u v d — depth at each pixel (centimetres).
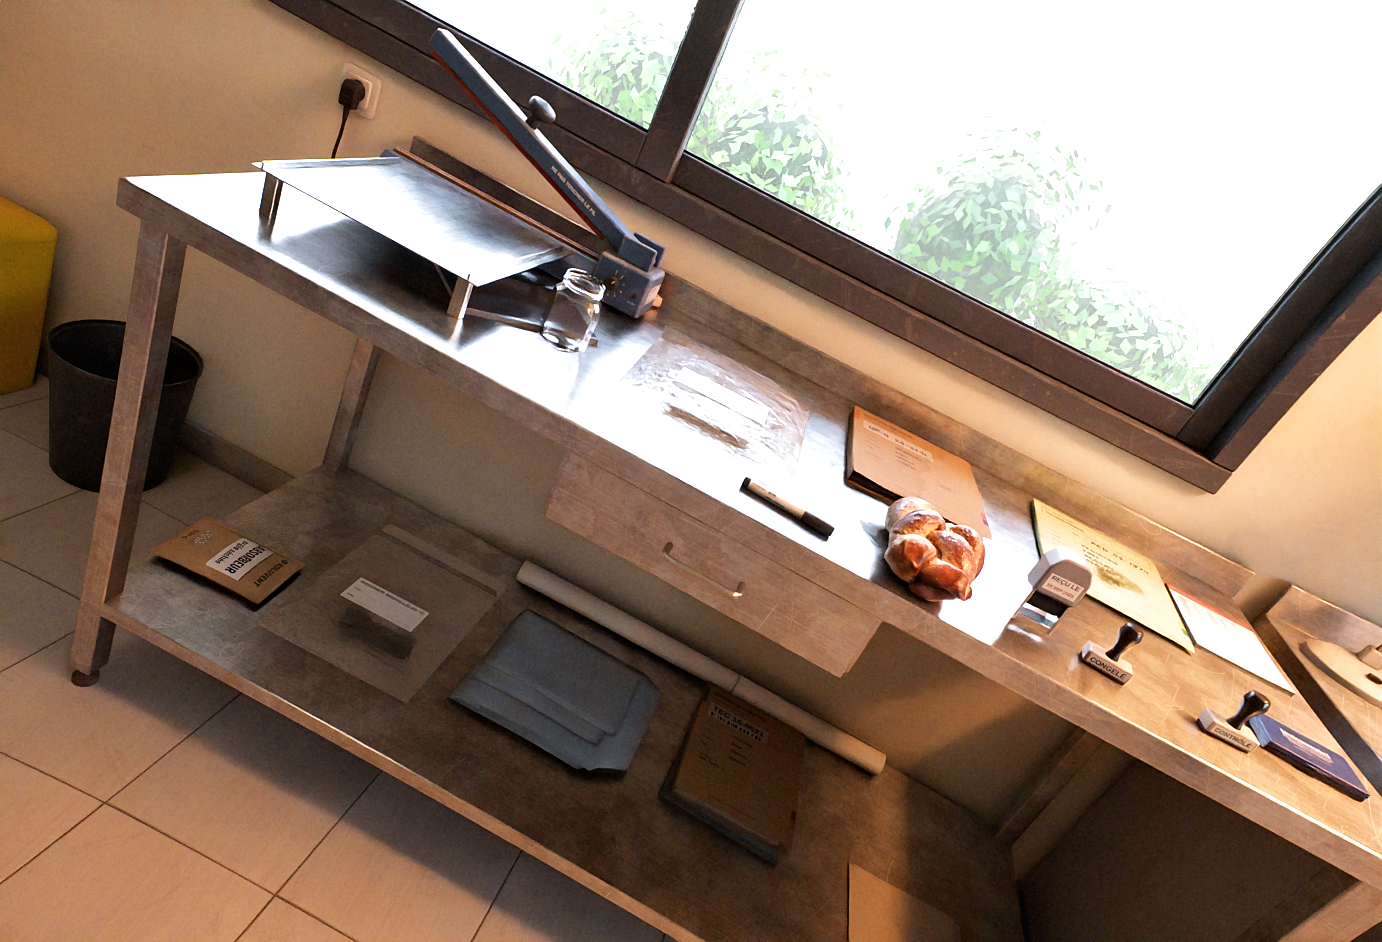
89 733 150.4
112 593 148.7
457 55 150.4
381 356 197.8
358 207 125.8
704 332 170.1
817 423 152.8
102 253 206.5
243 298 201.4
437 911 148.5
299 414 208.9
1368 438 154.8
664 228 171.6
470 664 169.6
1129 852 170.6
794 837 167.8
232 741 159.1
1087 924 172.1
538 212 174.4
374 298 118.2
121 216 201.7
